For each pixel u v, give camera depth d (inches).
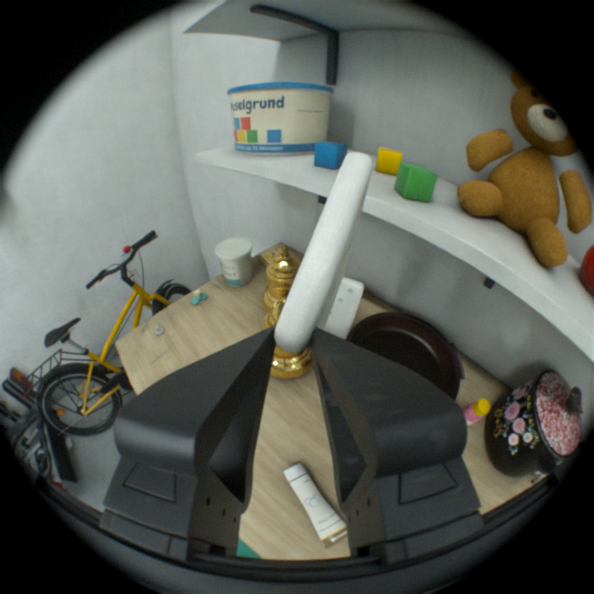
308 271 3.75
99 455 32.46
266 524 10.31
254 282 25.85
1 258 17.96
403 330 21.02
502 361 16.36
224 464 2.35
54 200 23.71
